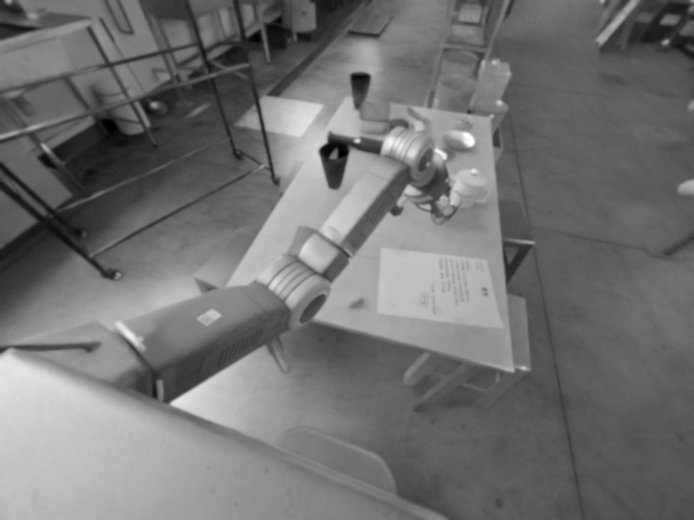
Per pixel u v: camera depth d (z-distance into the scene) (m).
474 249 0.791
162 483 0.095
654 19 4.531
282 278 0.400
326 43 4.198
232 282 0.700
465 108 2.178
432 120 1.247
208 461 0.100
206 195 1.704
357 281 0.713
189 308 0.293
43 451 0.100
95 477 0.096
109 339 0.231
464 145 1.114
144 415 0.108
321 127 2.666
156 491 0.094
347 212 0.441
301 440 0.915
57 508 0.091
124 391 0.118
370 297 0.685
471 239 0.814
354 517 0.092
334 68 3.588
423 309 0.669
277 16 4.390
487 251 0.788
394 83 3.355
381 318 0.652
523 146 2.568
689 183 0.270
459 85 2.261
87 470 0.097
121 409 0.109
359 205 0.438
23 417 0.106
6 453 0.099
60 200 1.780
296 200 0.894
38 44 1.535
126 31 2.317
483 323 0.651
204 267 1.090
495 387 1.037
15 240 1.663
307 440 0.916
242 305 0.330
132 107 2.110
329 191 0.926
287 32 3.874
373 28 4.625
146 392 0.222
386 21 4.866
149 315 0.267
